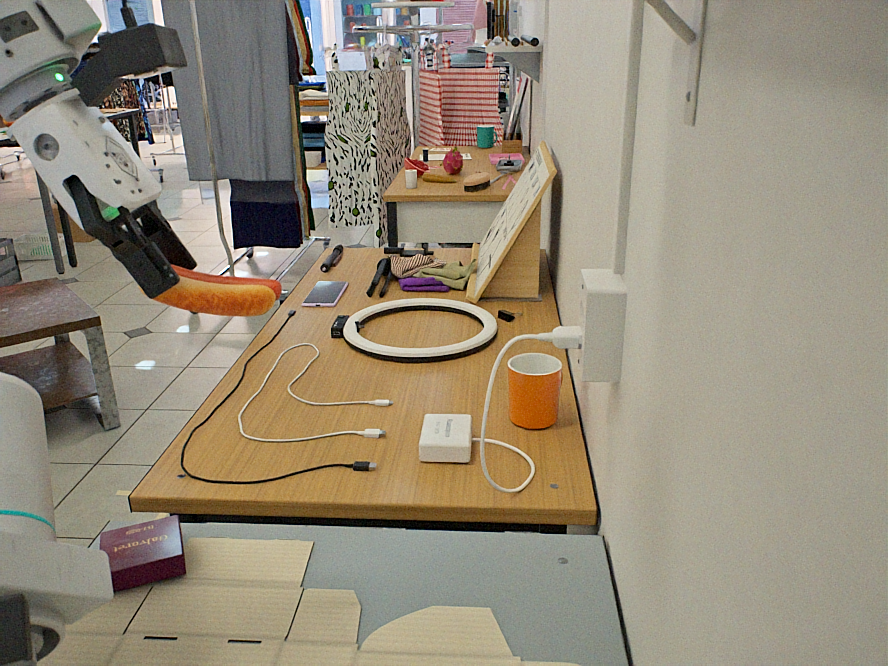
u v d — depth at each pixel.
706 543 0.471
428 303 1.600
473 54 4.673
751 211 0.394
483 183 2.512
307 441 1.101
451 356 1.359
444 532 0.896
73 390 2.753
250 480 1.007
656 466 0.620
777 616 0.352
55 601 0.468
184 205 6.480
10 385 0.545
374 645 0.729
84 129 0.615
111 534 0.859
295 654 0.720
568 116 1.447
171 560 0.815
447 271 1.731
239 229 4.394
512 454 1.058
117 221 0.632
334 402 1.215
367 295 1.684
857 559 0.275
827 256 0.303
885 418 0.256
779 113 0.356
